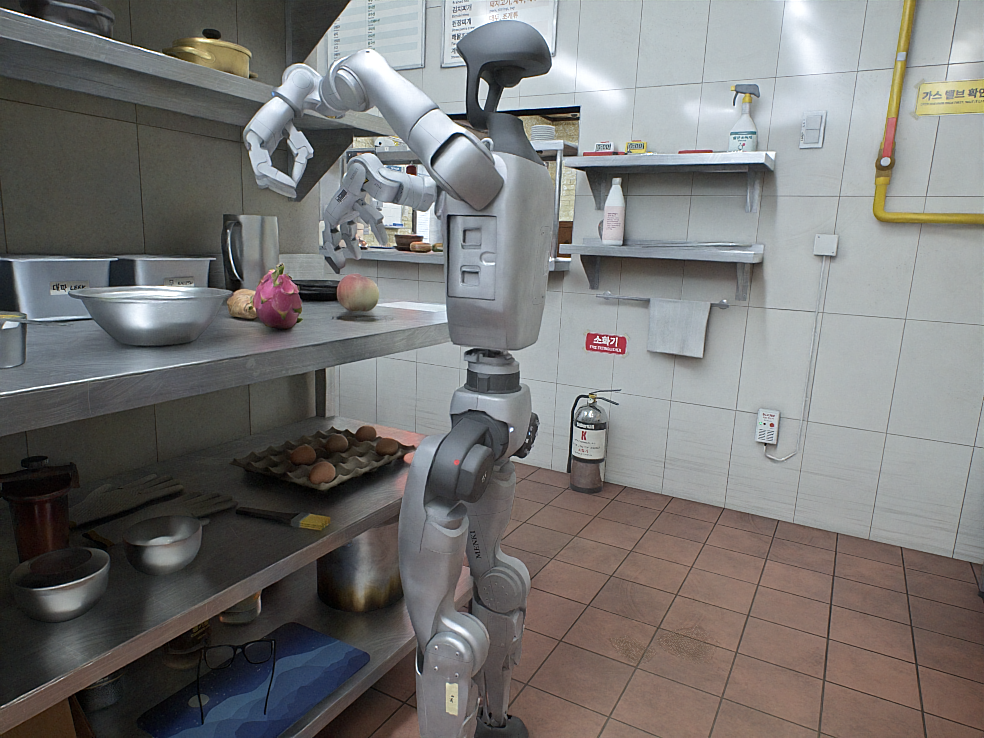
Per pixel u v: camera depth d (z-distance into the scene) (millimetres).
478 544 1244
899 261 2196
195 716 1102
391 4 2991
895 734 1410
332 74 945
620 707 1458
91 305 821
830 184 2260
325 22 1523
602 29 2556
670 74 2459
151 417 1393
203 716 1087
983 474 2173
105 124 1231
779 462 2481
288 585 1527
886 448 2300
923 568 2168
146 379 723
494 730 1317
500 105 2815
